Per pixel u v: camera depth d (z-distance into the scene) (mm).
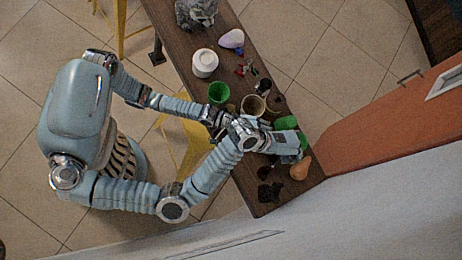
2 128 2321
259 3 2924
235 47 1600
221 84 1477
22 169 2291
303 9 2995
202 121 1439
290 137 1115
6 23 2485
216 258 608
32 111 2387
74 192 1035
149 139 2504
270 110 1526
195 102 1544
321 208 1030
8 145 2305
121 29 2261
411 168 889
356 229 522
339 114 2833
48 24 2545
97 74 918
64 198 1070
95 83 920
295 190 1532
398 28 3163
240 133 984
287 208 1367
